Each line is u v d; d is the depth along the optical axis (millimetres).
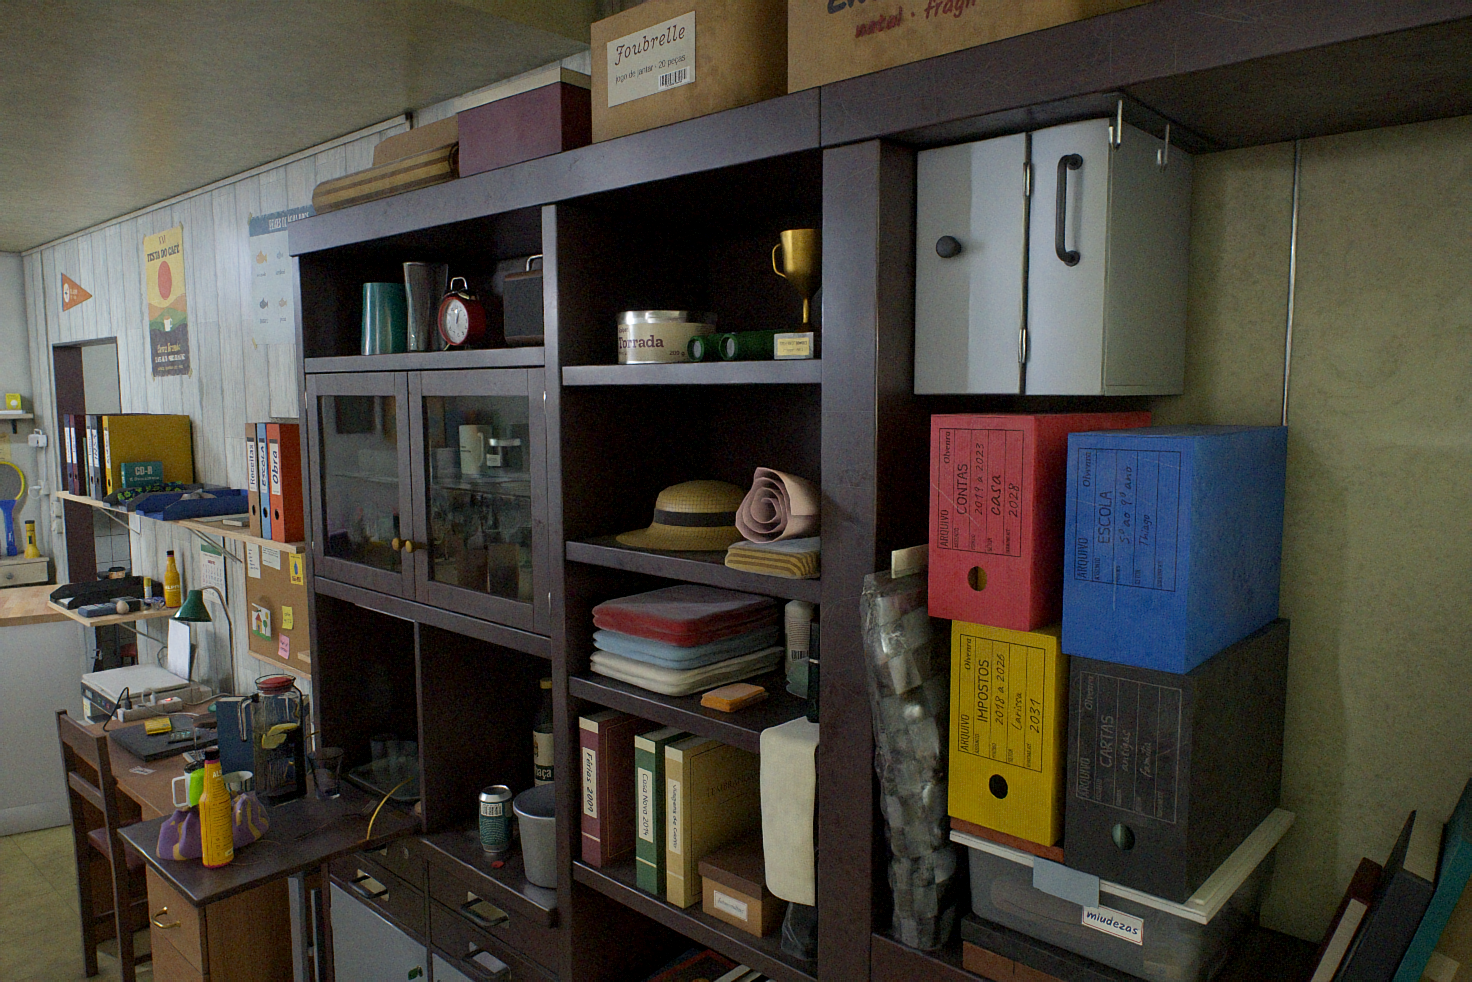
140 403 4278
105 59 2236
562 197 1680
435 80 2408
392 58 2246
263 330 3402
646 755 1684
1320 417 1284
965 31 1202
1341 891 1309
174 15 1978
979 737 1236
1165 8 1018
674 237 1905
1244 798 1224
